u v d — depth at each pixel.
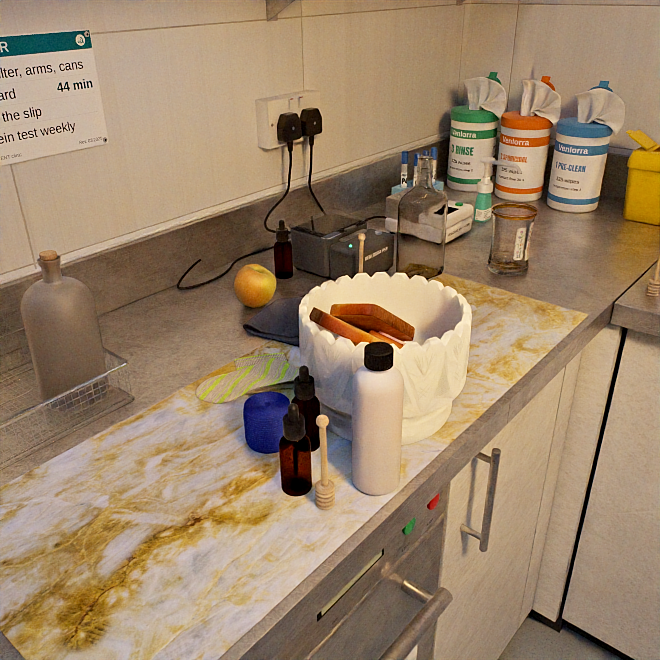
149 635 0.548
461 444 0.765
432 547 0.900
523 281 1.163
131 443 0.774
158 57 1.027
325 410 0.778
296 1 1.209
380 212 1.511
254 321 1.016
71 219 0.996
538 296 1.109
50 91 0.912
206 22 1.075
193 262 1.188
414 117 1.609
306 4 1.230
